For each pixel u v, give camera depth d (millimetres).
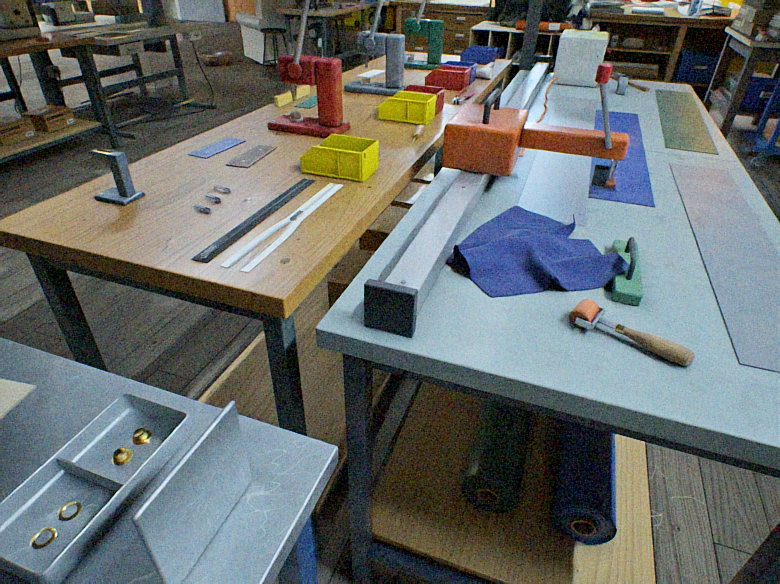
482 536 1180
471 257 895
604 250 994
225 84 5904
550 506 1249
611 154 1133
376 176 1186
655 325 794
